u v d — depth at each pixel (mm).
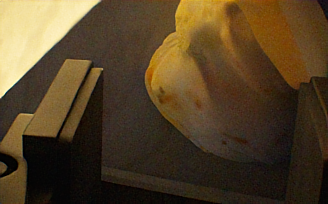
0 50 203
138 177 221
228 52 168
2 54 203
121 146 218
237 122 175
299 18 182
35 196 114
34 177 117
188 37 174
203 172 224
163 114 193
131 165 221
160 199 219
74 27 201
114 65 206
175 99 184
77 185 126
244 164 223
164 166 222
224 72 172
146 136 217
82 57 205
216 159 222
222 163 222
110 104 212
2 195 102
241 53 163
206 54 173
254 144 178
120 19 200
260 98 171
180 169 223
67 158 117
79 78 139
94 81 141
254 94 171
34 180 117
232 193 226
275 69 160
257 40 160
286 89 161
